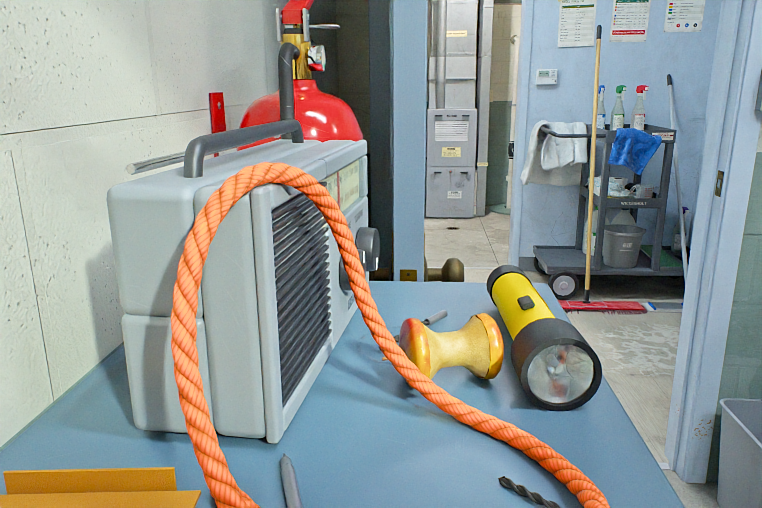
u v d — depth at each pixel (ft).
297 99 2.132
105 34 1.518
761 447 5.208
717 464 6.418
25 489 1.017
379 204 5.858
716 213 5.762
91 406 1.297
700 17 11.984
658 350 9.564
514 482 1.040
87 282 1.444
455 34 17.898
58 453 1.136
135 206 1.043
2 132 1.153
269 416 1.111
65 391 1.362
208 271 1.053
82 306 1.424
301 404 1.294
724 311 5.926
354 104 5.662
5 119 1.161
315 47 2.198
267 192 1.016
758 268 5.836
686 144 12.643
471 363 1.346
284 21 2.156
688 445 6.370
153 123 1.785
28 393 1.236
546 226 13.287
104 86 1.513
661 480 1.046
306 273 1.286
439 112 17.891
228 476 0.873
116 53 1.571
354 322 1.730
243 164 1.300
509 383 1.377
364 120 5.696
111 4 1.547
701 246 5.978
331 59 5.199
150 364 1.124
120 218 1.054
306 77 2.218
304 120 2.096
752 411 5.979
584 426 1.206
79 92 1.405
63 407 1.295
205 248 0.917
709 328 5.982
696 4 11.927
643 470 1.072
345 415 1.250
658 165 12.791
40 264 1.268
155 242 1.055
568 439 1.163
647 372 8.853
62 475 1.011
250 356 1.085
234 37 2.539
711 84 12.223
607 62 12.312
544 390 1.288
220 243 1.035
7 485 1.015
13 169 1.184
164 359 1.116
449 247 15.521
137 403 1.152
